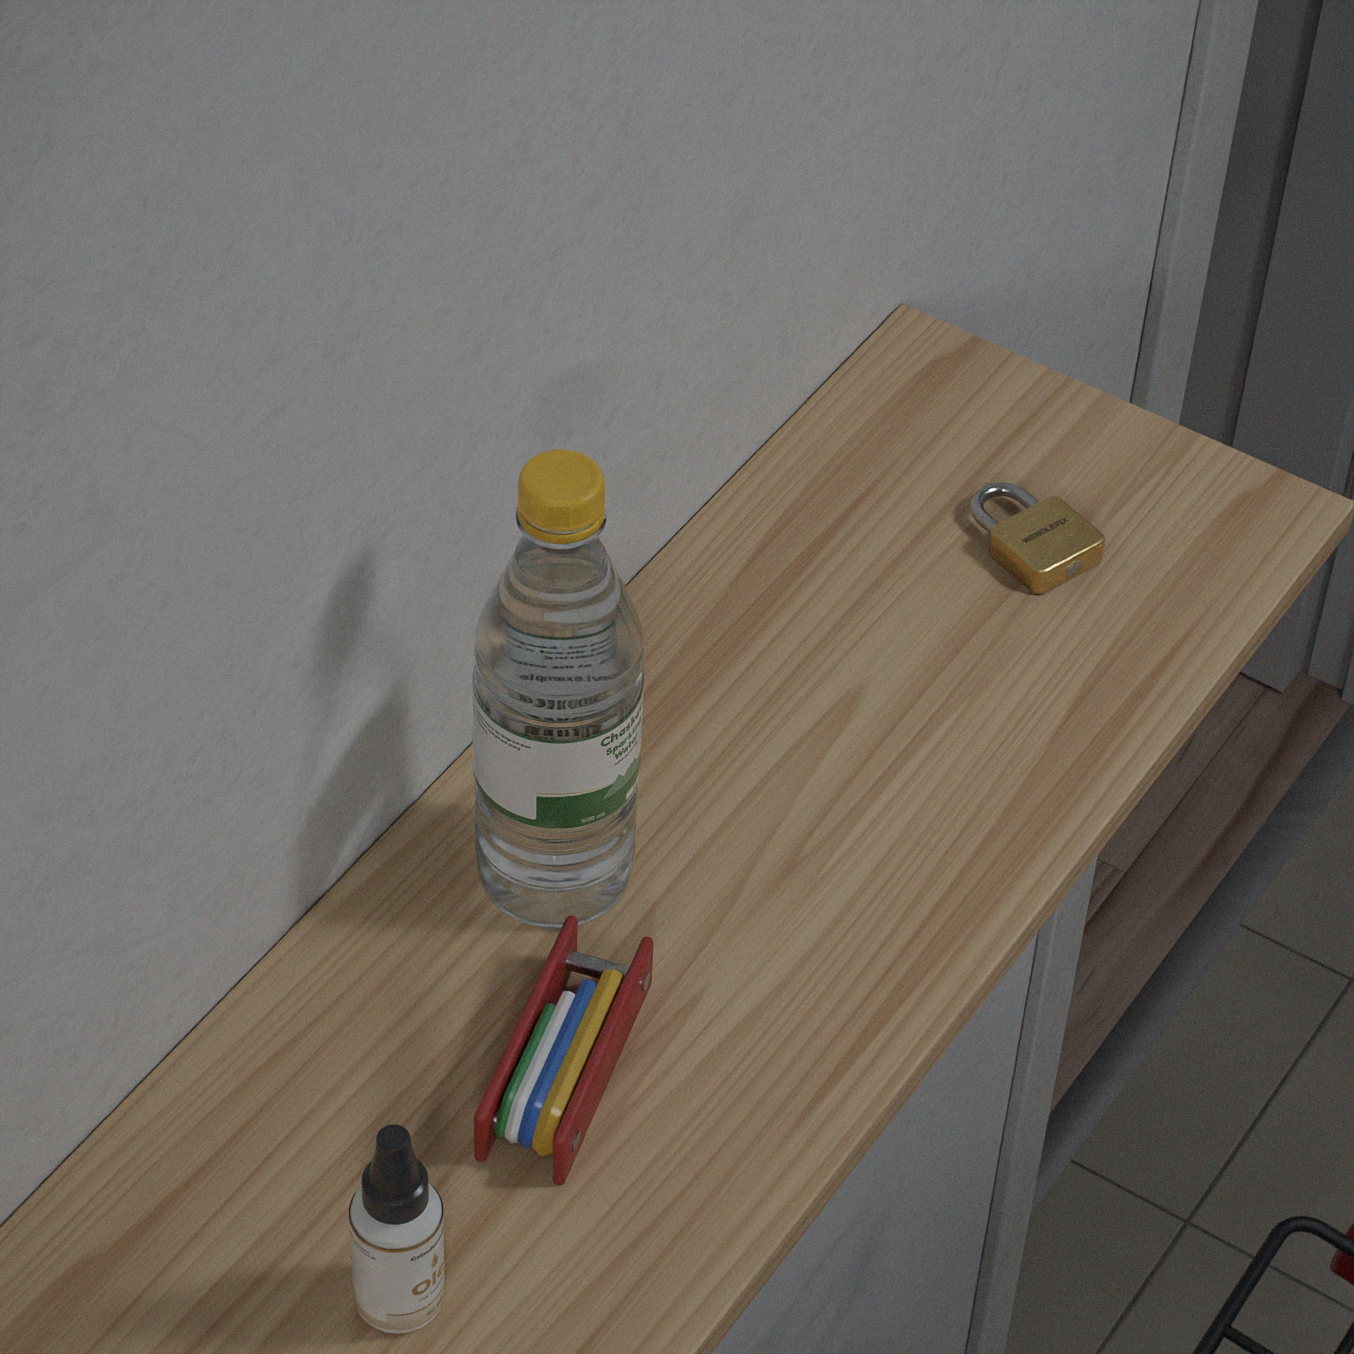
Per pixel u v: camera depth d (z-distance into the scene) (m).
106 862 1.232
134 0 1.024
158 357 1.119
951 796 1.441
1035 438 1.596
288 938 1.376
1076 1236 3.014
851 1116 1.325
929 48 1.558
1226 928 3.257
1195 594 1.529
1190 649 1.505
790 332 1.561
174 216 1.091
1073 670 1.494
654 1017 1.355
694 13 1.342
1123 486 1.576
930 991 1.369
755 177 1.457
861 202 1.567
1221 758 3.412
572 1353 1.248
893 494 1.567
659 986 1.366
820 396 1.611
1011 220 1.745
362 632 1.326
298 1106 1.319
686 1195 1.297
